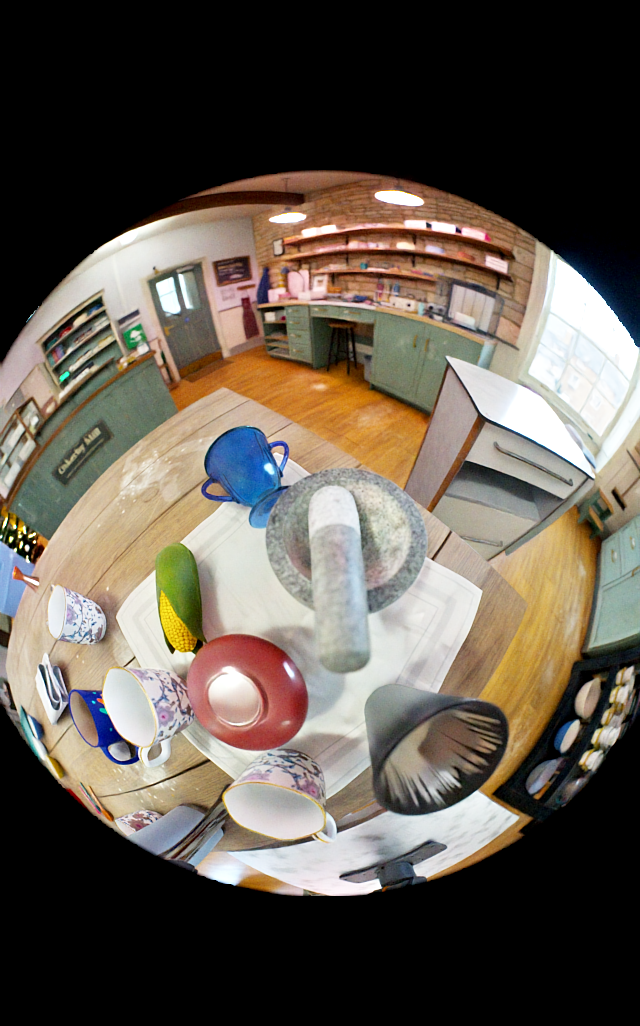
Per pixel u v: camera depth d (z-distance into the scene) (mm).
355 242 791
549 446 300
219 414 459
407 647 225
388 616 244
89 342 895
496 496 561
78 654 193
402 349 1354
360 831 100
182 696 161
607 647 409
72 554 292
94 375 646
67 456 796
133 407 1075
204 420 453
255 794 109
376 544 228
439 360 1211
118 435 1110
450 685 198
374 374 1756
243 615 249
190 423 455
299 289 1739
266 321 2035
